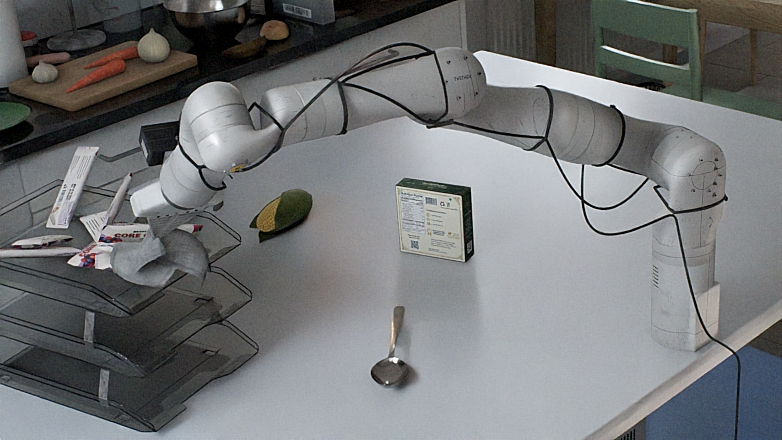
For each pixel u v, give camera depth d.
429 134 2.827
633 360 1.945
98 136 2.808
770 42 5.635
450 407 1.869
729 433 2.712
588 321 2.058
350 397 1.912
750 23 3.800
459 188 2.239
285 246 2.382
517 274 2.218
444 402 1.882
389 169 2.669
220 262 2.343
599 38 3.630
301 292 2.217
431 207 2.254
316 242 2.388
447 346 2.022
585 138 1.753
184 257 1.863
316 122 1.548
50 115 2.795
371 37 3.304
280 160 2.757
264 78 3.092
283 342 2.071
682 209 1.854
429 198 2.248
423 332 2.066
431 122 1.631
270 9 3.379
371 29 3.269
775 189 2.445
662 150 1.859
